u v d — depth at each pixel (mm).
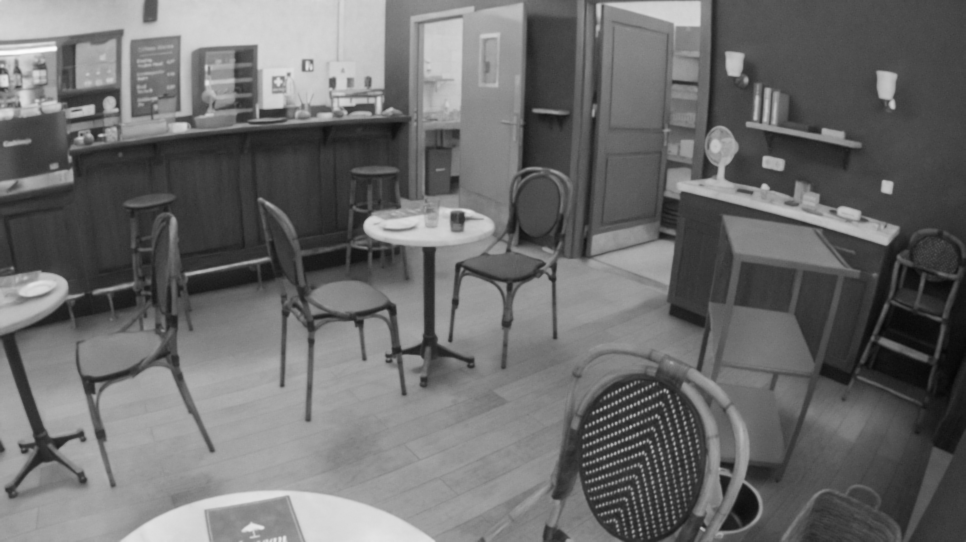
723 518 772
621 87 4241
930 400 2206
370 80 4125
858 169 2545
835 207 2711
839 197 2678
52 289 1576
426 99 6973
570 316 3387
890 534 1221
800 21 2627
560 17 4155
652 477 922
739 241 1803
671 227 5058
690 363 2798
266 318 3216
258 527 735
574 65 4148
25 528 1352
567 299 3652
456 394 2510
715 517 781
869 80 2367
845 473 1789
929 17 2012
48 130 2681
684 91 5052
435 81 6977
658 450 921
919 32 2066
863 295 2292
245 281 3736
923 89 2118
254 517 755
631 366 983
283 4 5498
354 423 2252
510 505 1805
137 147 3031
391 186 4284
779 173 2982
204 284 3548
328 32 5925
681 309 3342
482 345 2993
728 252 2946
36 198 2657
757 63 2941
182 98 5128
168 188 3252
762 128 2816
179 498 1674
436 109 7105
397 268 4160
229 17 5174
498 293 3729
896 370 2458
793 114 2824
